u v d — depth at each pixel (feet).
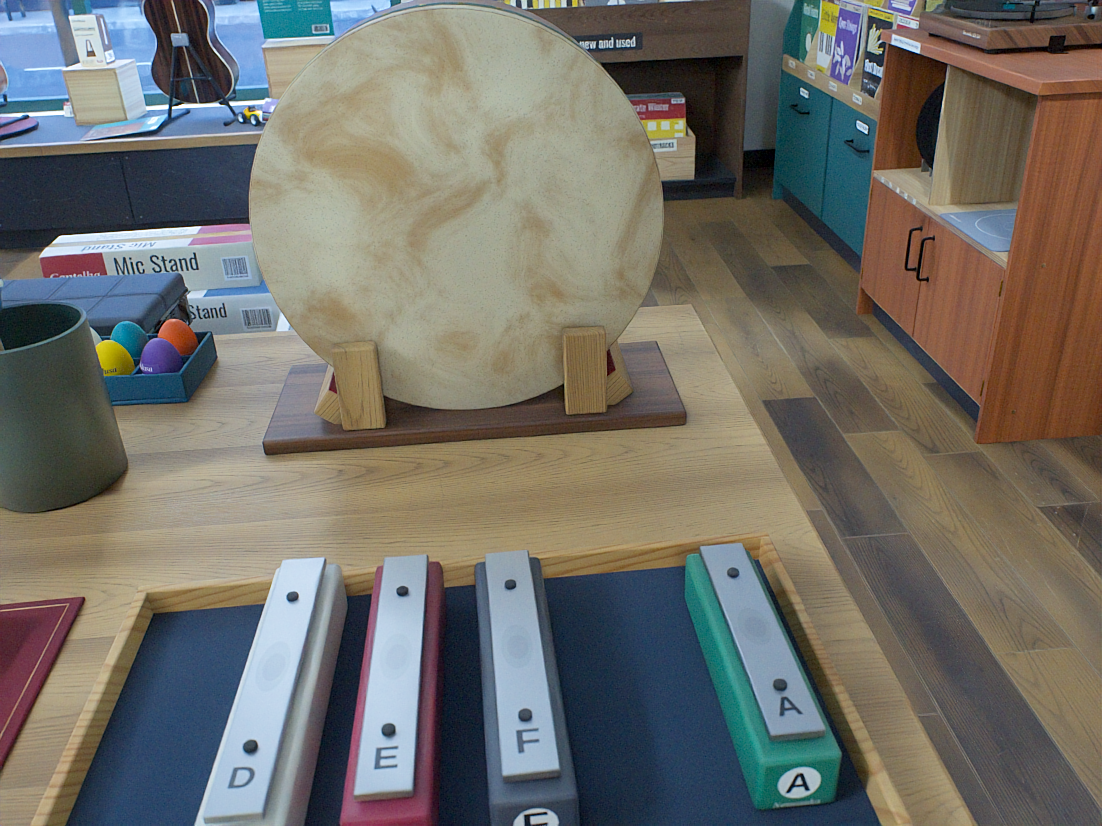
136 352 3.473
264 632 1.974
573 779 1.664
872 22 11.036
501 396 3.067
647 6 13.512
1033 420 8.170
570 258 2.873
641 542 2.366
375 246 2.810
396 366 2.991
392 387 3.023
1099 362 7.956
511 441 3.013
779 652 1.865
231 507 2.743
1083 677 5.810
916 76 9.624
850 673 2.076
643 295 2.950
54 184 13.622
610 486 2.764
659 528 2.573
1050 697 5.679
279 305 2.874
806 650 2.065
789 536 2.520
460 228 2.805
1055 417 8.173
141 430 3.171
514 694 1.794
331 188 2.723
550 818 1.653
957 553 6.920
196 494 2.811
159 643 2.206
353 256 2.819
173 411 3.282
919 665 5.951
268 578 2.296
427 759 1.713
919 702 5.684
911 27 10.068
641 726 1.932
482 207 2.781
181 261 9.472
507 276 2.884
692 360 3.479
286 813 1.634
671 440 2.981
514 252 2.851
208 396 3.372
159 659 2.159
